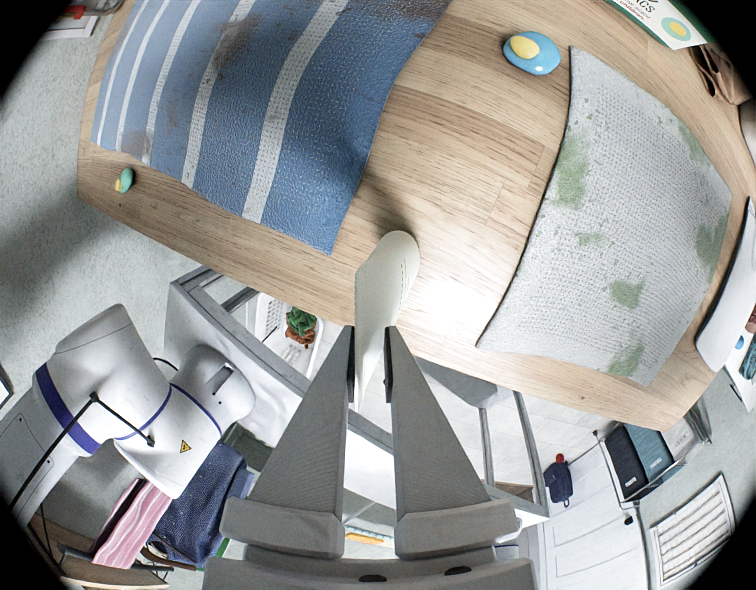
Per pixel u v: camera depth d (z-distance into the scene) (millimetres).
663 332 178
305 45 141
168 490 237
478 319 229
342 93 161
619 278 174
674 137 92
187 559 473
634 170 129
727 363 214
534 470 833
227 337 424
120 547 214
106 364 208
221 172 209
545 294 200
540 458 1813
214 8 114
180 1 97
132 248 543
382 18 123
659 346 185
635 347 196
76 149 224
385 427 1912
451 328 239
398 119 168
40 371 117
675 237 135
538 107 137
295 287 255
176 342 481
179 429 303
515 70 127
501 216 185
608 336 201
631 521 735
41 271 228
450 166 177
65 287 320
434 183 185
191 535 593
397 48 135
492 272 207
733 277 100
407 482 55
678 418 224
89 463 372
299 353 1609
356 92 158
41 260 223
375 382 1690
